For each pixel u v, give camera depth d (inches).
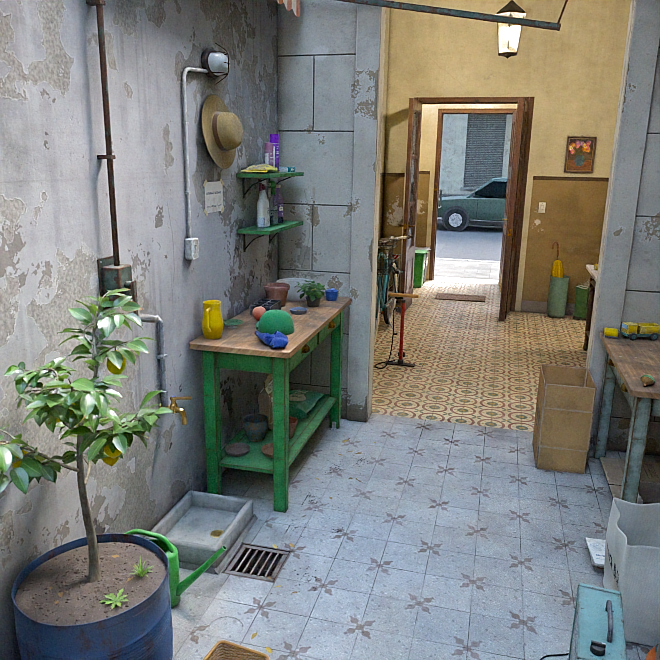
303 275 167.64
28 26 75.84
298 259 166.93
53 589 78.87
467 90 285.44
